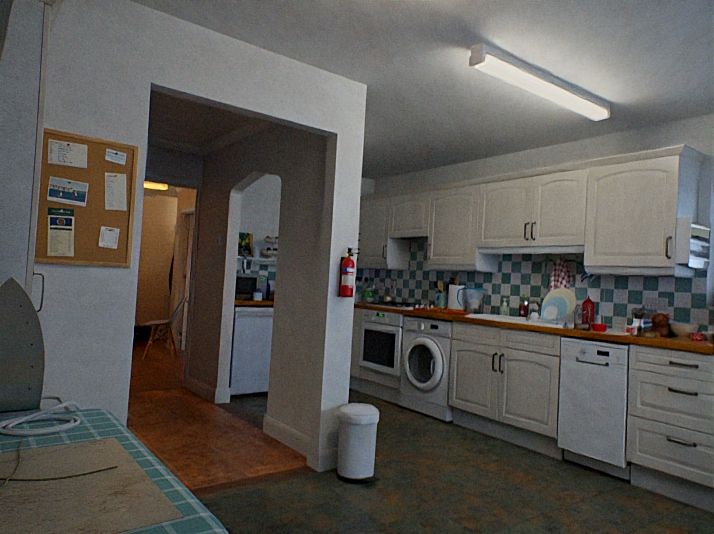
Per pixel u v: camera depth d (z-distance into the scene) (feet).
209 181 16.747
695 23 7.904
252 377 16.277
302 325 11.695
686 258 10.843
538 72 9.727
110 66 8.000
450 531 8.157
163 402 15.029
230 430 12.686
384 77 10.482
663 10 7.586
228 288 15.402
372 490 9.554
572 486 10.400
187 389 16.833
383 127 13.820
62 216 7.602
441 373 14.713
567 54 9.070
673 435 9.989
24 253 5.640
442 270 17.104
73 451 2.511
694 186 11.543
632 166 11.815
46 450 2.509
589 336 11.314
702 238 11.543
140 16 8.254
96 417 3.100
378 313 17.003
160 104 13.075
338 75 10.518
